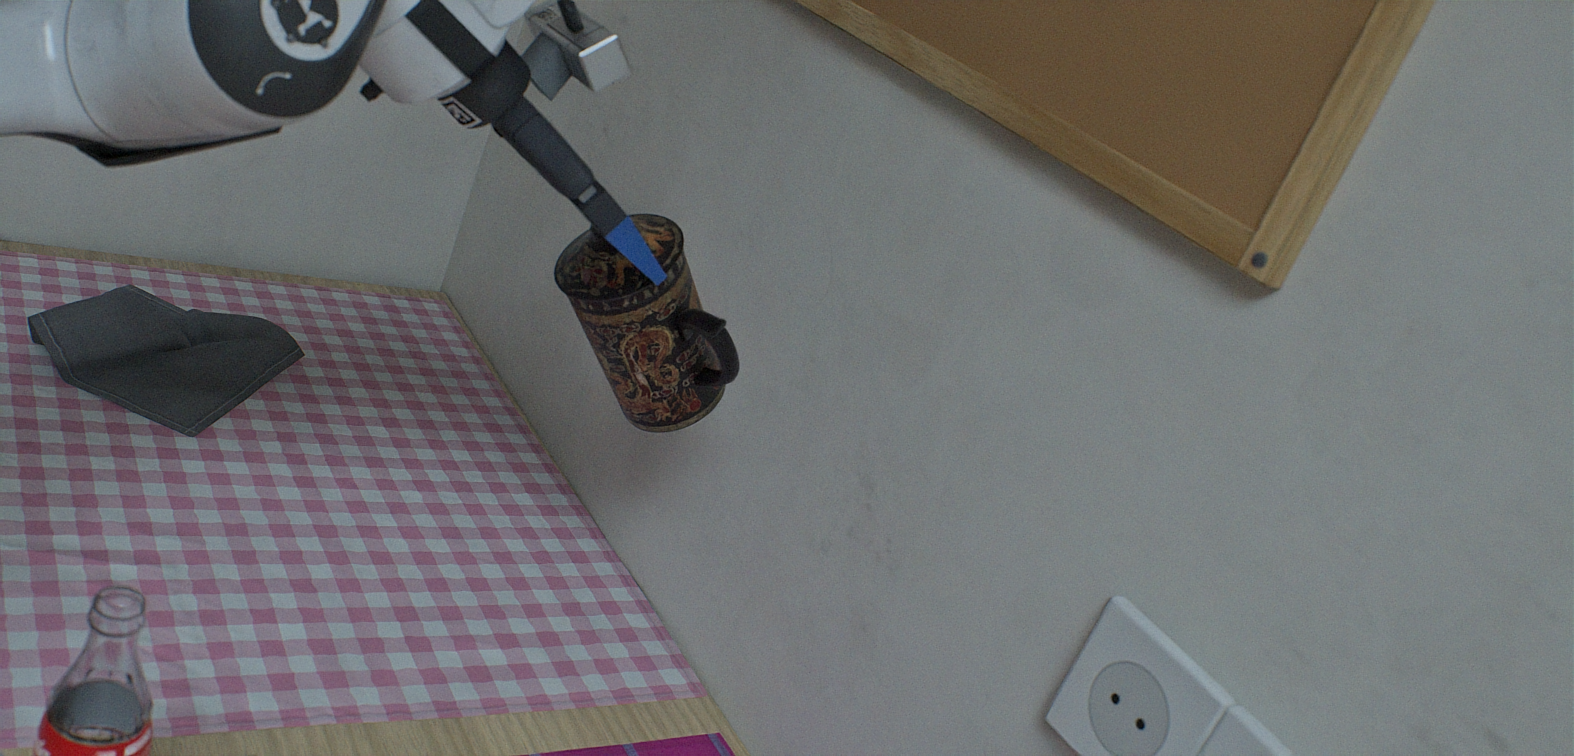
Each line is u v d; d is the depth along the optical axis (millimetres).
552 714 868
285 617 851
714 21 1038
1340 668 575
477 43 659
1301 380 605
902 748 794
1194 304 656
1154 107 674
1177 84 664
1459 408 544
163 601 819
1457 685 533
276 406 1077
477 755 806
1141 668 648
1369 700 563
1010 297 757
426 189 1365
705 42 1046
